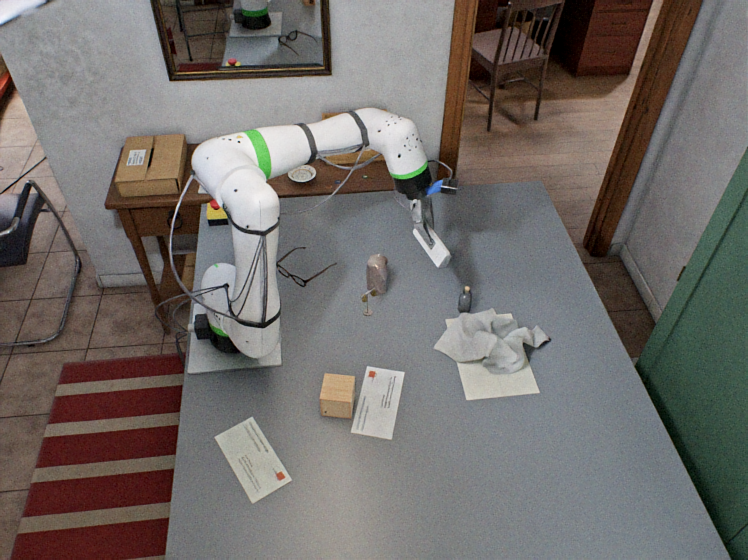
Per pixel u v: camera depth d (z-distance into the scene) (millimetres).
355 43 2420
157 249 3061
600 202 3212
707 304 1674
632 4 4391
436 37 2437
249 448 1645
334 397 1663
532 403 1756
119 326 3020
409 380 1803
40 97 2445
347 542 1483
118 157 2582
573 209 3678
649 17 5513
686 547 1487
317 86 2533
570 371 1834
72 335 2978
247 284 1489
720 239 1591
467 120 4322
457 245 2199
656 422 1720
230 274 1722
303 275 2087
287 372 1816
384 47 2444
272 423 1700
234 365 1819
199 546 1472
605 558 1466
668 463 1636
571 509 1547
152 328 3015
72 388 2766
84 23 2263
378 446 1657
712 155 2569
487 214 2317
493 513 1537
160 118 2562
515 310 1994
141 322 3039
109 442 2590
